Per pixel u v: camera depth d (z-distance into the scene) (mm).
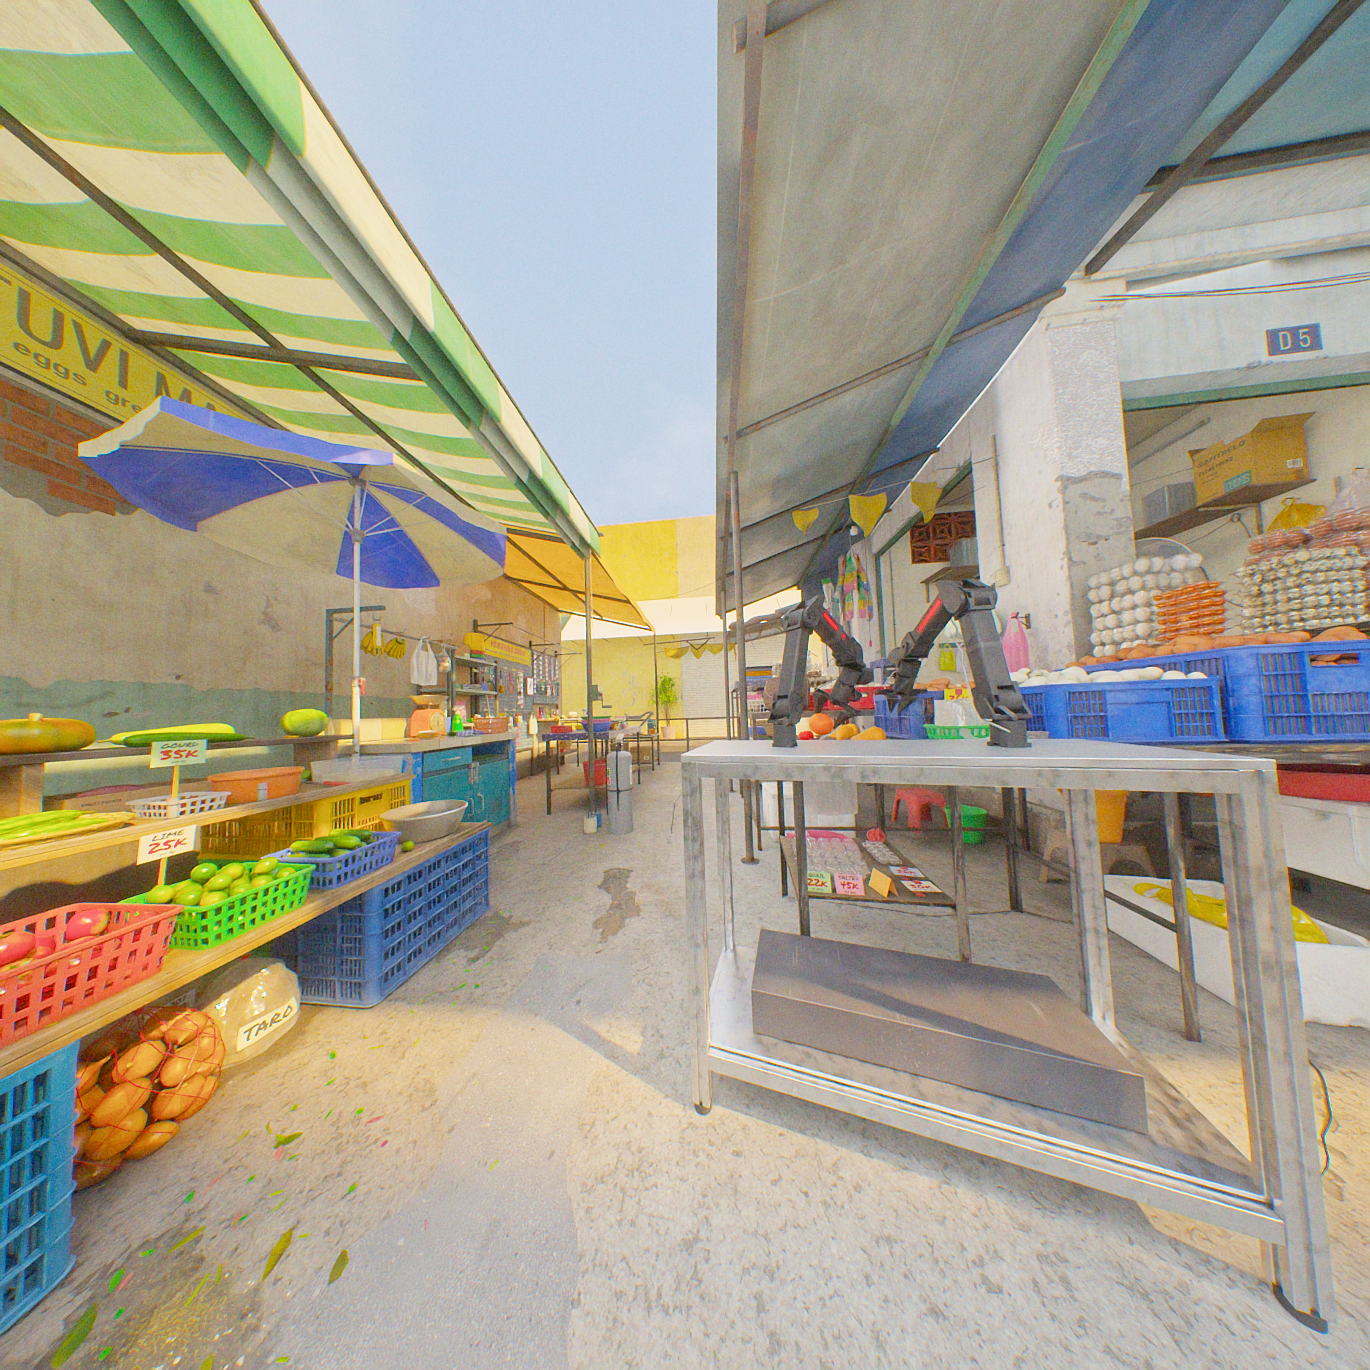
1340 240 1749
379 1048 993
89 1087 725
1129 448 3358
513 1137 770
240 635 2198
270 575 2360
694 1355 503
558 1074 903
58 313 1593
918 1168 698
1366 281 1884
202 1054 833
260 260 1252
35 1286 576
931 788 3153
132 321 1791
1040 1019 739
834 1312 535
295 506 2116
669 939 1428
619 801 2710
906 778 693
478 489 2561
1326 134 1473
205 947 814
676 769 5692
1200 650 1077
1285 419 2366
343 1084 898
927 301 1624
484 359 1353
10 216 1327
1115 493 1891
